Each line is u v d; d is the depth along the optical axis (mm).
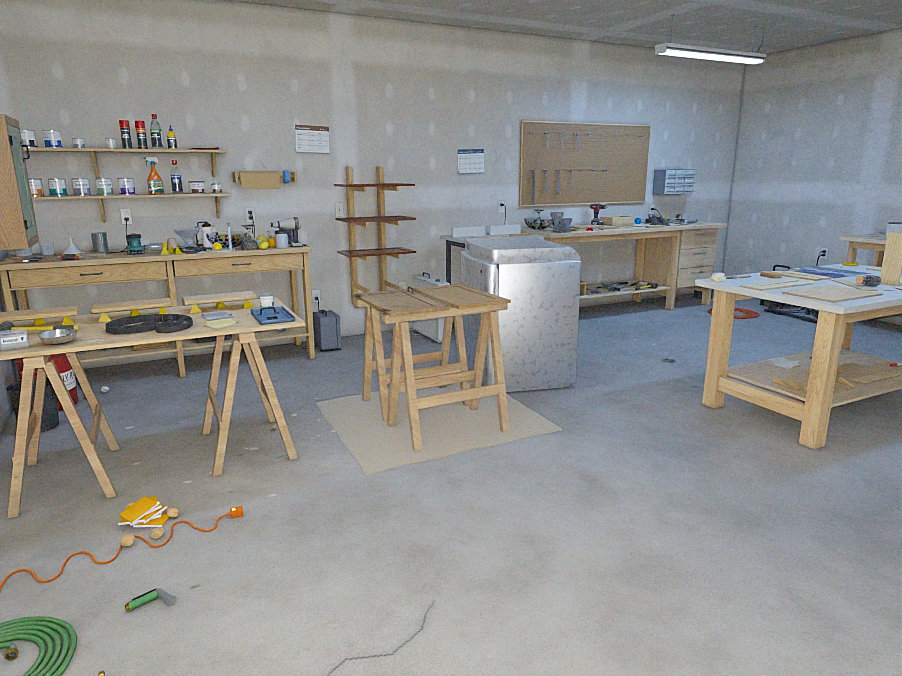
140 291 4726
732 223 7374
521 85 5783
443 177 5639
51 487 2896
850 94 6007
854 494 2791
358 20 4995
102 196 4285
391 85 5234
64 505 2738
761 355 4907
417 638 1941
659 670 1812
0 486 2909
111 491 2798
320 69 4949
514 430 3501
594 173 6355
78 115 4300
